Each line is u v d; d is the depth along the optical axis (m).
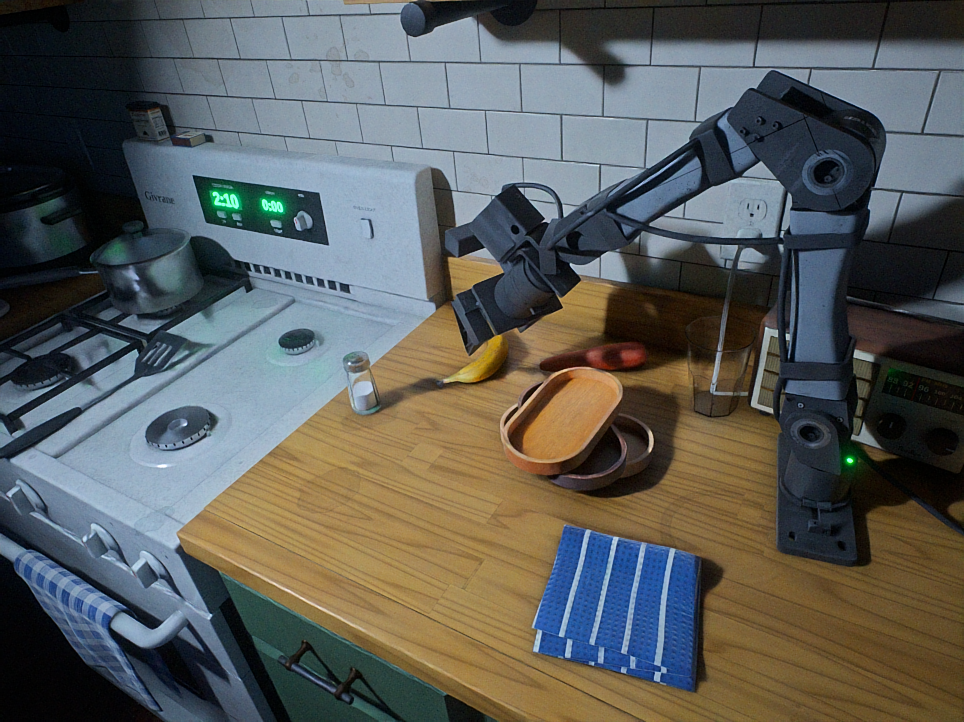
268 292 1.340
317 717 0.928
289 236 1.247
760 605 0.636
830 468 0.667
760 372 0.822
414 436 0.888
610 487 0.780
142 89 1.352
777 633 0.610
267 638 0.850
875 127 0.537
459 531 0.744
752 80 0.783
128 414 1.049
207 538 0.768
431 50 0.974
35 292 1.379
